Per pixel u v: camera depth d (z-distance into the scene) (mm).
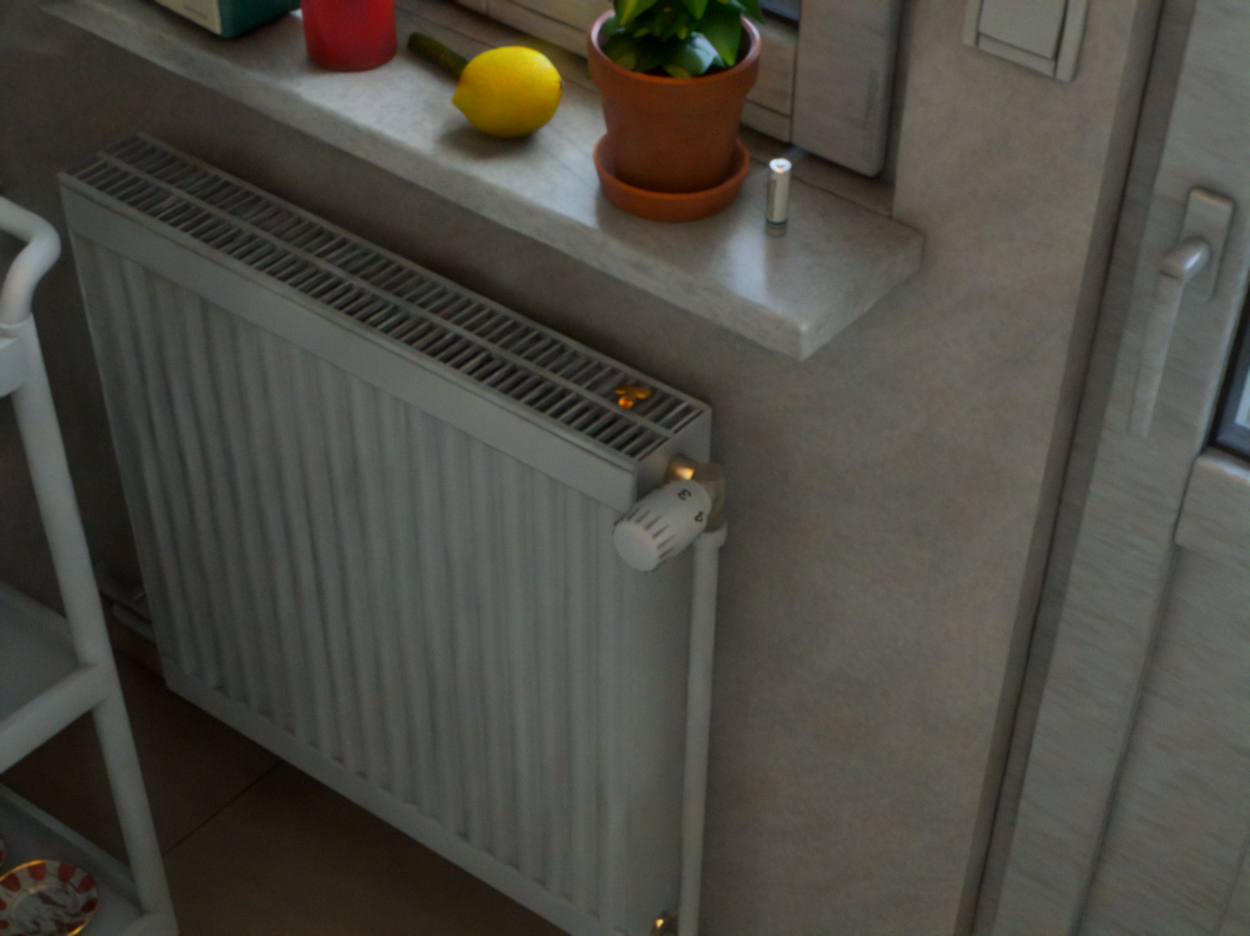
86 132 1963
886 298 1508
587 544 1686
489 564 1776
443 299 1719
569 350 1682
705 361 1656
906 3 1391
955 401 1528
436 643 1898
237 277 1743
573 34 1554
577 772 1888
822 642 1776
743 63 1372
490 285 1754
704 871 2092
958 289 1464
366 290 1725
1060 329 1433
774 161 1405
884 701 1775
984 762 1746
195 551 2066
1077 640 1620
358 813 2395
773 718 1879
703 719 1803
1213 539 1485
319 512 1883
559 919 2064
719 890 2097
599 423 1622
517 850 2044
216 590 2080
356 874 2336
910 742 1787
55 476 1689
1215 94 1277
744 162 1451
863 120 1444
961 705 1720
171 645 2214
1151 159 1353
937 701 1735
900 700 1762
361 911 2301
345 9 1516
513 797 1989
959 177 1407
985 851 1868
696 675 1763
